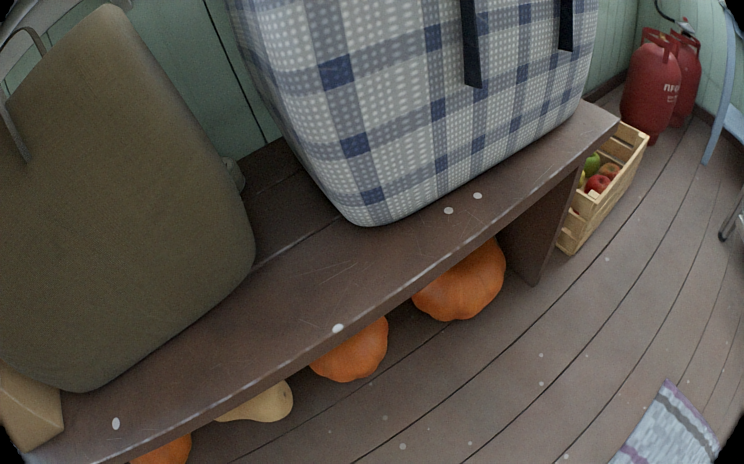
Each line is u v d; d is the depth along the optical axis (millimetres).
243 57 307
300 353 260
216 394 244
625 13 948
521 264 705
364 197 282
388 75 209
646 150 923
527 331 644
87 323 205
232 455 571
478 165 328
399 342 696
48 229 153
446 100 247
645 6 936
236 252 285
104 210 176
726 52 598
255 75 303
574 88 340
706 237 637
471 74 230
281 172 444
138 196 184
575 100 362
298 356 260
